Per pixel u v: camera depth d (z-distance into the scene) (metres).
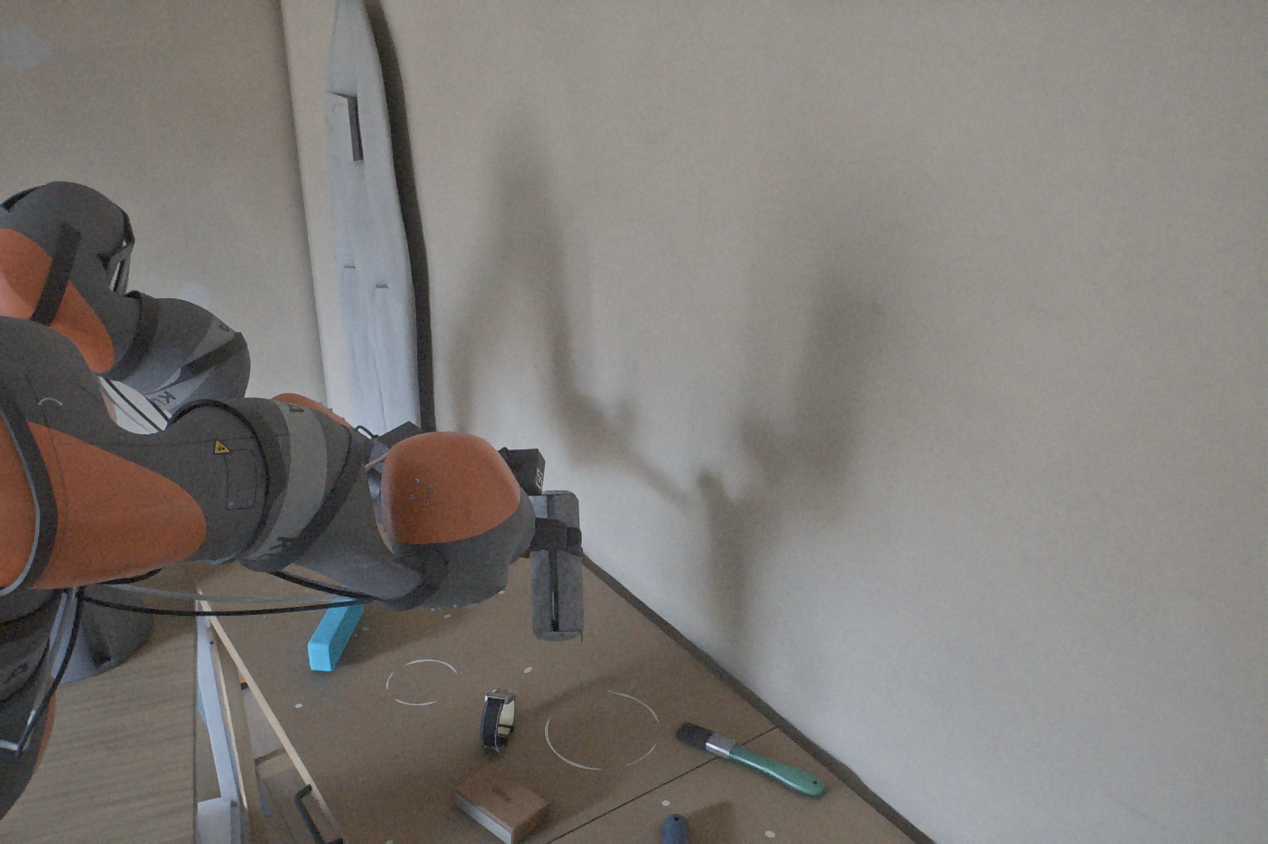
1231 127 0.838
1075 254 0.974
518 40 1.678
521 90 1.706
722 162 1.346
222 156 2.557
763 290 1.339
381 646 1.646
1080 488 1.028
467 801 1.333
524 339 1.897
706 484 1.540
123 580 0.945
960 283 1.088
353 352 2.420
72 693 1.643
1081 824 1.123
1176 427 0.934
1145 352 0.941
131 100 2.404
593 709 1.522
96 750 1.533
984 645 1.176
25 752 0.997
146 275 2.553
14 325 0.790
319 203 2.611
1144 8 0.872
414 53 1.990
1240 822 0.972
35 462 0.712
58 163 2.366
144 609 1.004
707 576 1.594
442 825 1.326
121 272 1.382
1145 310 0.932
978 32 1.003
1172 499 0.953
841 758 1.432
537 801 1.326
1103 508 1.013
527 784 1.389
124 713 1.604
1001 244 1.037
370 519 0.935
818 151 1.207
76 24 2.294
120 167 2.440
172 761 1.515
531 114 1.698
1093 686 1.070
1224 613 0.938
